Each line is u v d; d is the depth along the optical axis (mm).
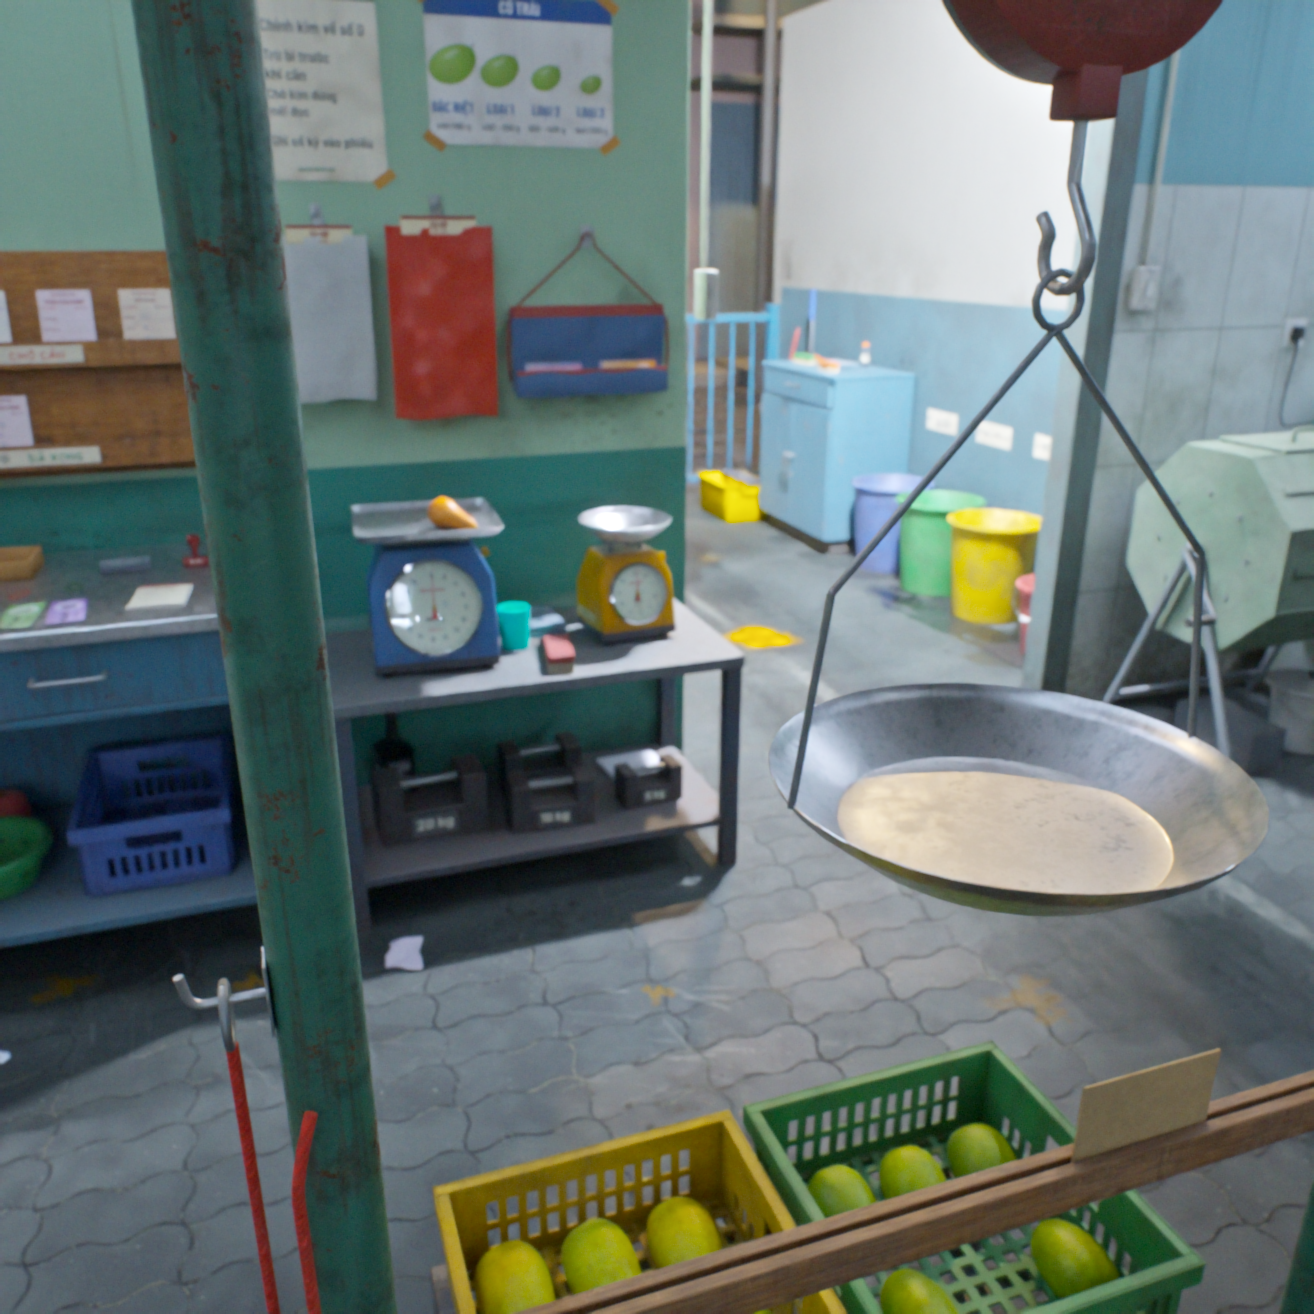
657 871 2764
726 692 2632
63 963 2411
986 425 4906
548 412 2775
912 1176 1421
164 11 489
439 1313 1332
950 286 5041
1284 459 3034
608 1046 2163
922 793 890
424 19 2407
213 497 566
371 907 2614
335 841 649
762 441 6006
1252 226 3352
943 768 932
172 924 2549
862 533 5250
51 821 2587
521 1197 1364
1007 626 4523
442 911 2598
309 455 2620
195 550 2389
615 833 2677
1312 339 3568
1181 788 850
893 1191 1421
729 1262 904
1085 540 3530
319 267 2465
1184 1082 1020
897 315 5470
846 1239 922
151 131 516
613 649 2646
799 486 5657
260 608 583
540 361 2716
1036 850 805
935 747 953
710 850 2859
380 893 2670
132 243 2363
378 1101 2024
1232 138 3232
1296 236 3417
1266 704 3749
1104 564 3583
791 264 6446
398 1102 2022
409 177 2499
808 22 5950
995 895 674
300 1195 686
